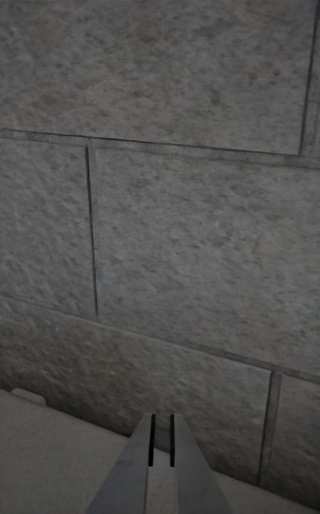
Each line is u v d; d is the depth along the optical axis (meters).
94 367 0.592
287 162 0.393
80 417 0.643
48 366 0.632
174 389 0.544
